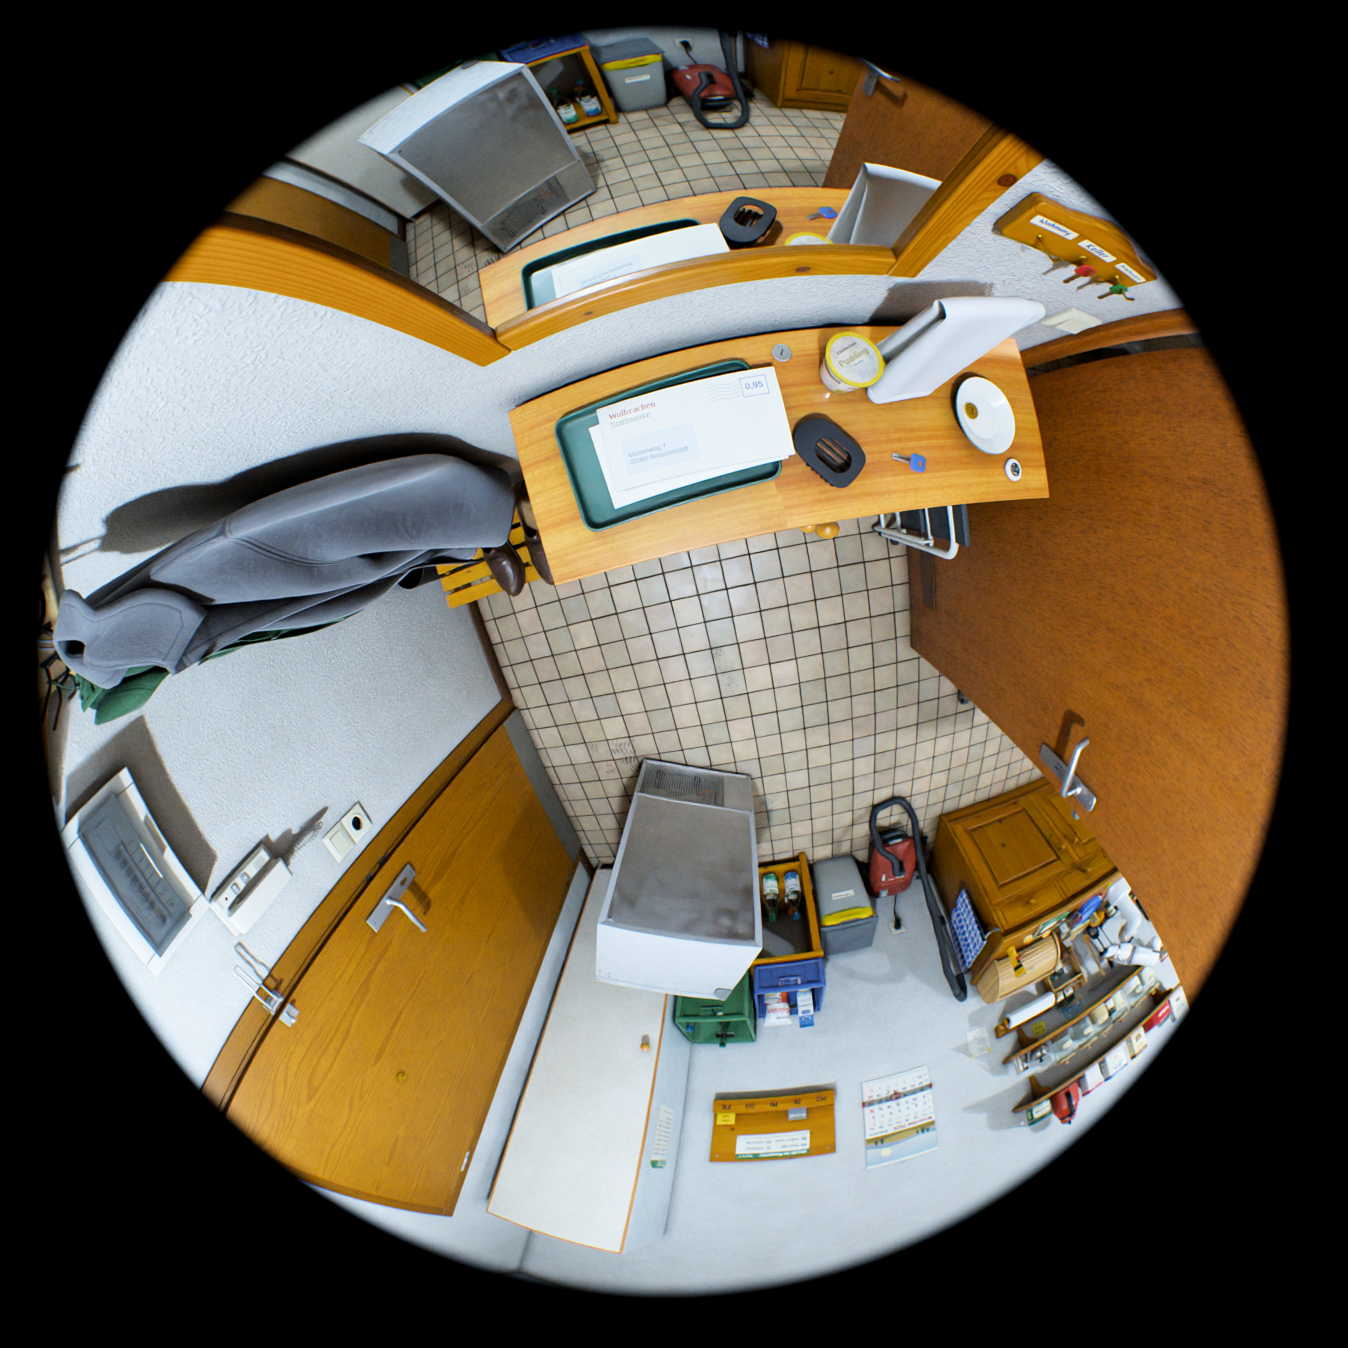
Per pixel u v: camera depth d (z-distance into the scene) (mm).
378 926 729
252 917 383
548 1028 1132
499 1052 898
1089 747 463
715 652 1543
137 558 152
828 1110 816
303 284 79
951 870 1535
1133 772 327
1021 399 332
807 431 397
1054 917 859
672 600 1490
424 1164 309
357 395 251
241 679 558
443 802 1153
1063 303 158
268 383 146
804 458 407
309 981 454
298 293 82
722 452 424
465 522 592
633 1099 812
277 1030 287
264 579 276
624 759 1781
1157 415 150
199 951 225
